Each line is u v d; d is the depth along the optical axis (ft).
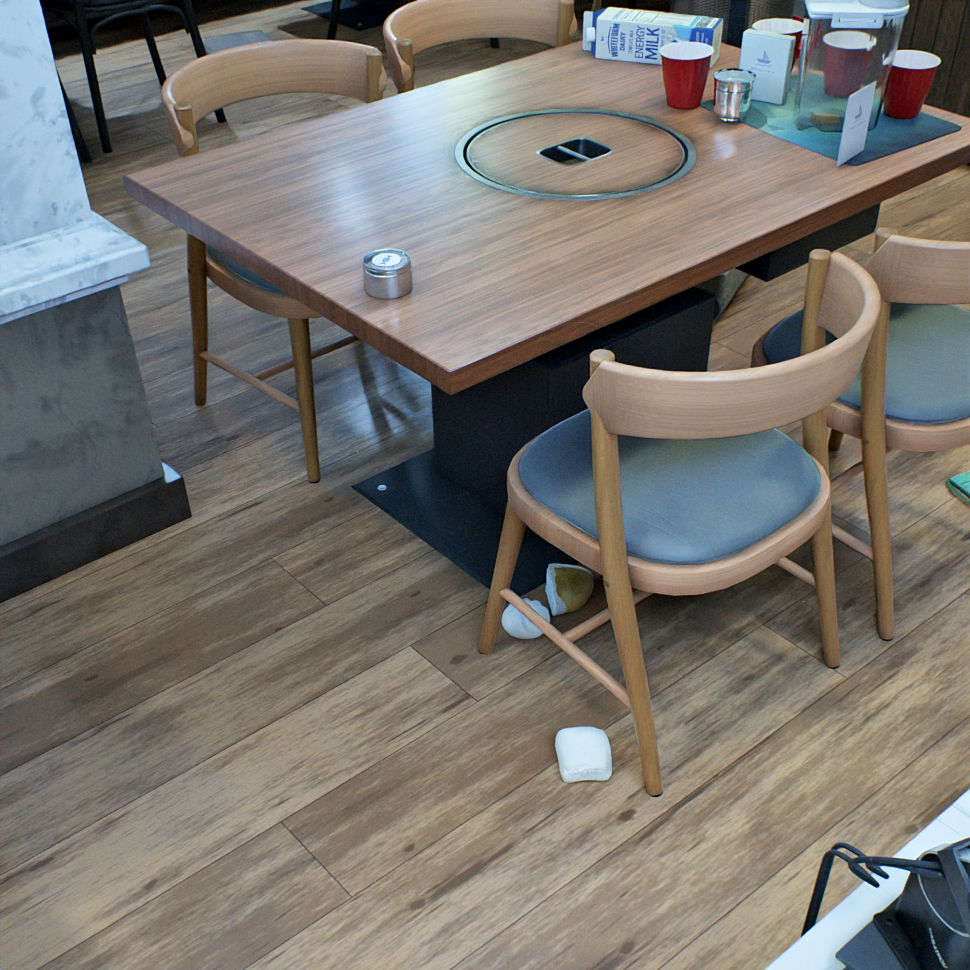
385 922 5.857
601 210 6.491
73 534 7.706
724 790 6.438
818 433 6.353
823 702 6.906
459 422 8.093
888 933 3.120
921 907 3.017
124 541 7.994
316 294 5.854
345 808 6.379
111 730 6.811
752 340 9.942
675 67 7.390
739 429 5.184
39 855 6.177
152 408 9.285
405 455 8.779
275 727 6.813
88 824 6.320
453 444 8.278
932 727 6.754
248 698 6.984
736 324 10.141
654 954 5.710
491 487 8.159
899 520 8.144
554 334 5.595
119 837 6.255
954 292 6.028
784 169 6.868
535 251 6.138
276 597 7.637
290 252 6.162
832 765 6.558
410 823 6.300
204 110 8.073
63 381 7.209
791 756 6.609
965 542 7.962
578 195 6.644
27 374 7.037
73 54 15.516
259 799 6.431
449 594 7.638
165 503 8.052
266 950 5.750
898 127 7.302
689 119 7.454
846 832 6.224
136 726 6.831
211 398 9.381
